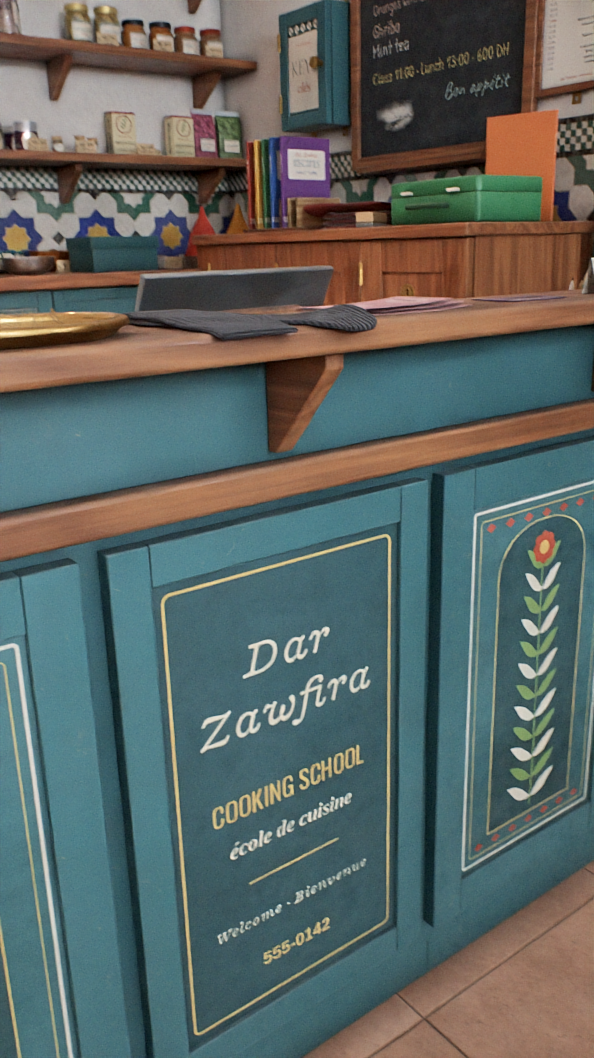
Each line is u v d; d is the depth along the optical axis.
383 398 0.924
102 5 2.637
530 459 1.070
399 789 1.061
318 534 0.893
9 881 0.776
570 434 1.139
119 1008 0.876
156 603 0.803
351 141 2.503
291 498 0.887
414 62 2.247
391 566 0.975
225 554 0.830
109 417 0.744
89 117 2.688
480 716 1.136
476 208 1.759
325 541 0.902
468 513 1.023
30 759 0.762
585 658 1.254
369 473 0.912
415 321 0.772
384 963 1.155
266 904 0.977
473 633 1.089
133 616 0.784
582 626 1.230
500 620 1.115
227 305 0.938
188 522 0.820
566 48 1.909
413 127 2.293
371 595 0.967
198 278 0.891
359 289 2.010
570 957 1.249
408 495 0.958
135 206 2.835
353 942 1.084
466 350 0.982
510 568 1.104
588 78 1.883
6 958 0.792
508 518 1.079
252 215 2.476
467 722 1.122
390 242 1.902
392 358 0.919
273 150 2.348
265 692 0.906
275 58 2.690
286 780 0.952
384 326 0.751
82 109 2.670
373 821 1.055
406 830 1.087
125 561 0.767
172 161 2.667
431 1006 1.175
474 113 2.132
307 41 2.431
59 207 2.692
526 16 1.957
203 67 2.705
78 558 0.762
